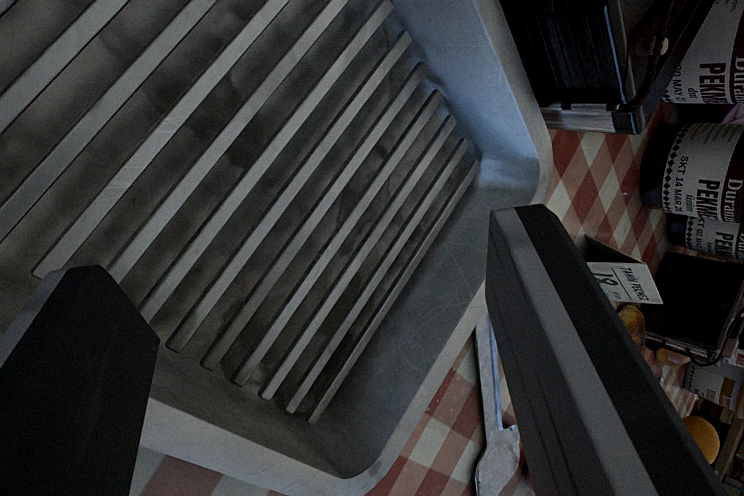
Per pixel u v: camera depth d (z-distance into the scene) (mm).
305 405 229
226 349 179
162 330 174
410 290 247
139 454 183
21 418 51
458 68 212
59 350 59
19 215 126
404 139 214
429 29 201
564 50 204
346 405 229
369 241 215
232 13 163
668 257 566
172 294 173
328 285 222
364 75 206
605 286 424
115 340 69
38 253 142
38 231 140
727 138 408
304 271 211
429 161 228
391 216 220
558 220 65
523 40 212
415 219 231
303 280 196
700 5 227
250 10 167
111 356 68
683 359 638
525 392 61
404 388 221
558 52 207
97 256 153
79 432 59
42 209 140
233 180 178
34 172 126
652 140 456
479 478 377
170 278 158
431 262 250
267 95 165
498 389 359
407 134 215
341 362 225
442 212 245
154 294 156
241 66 169
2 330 106
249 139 178
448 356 227
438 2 187
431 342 227
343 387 235
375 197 228
